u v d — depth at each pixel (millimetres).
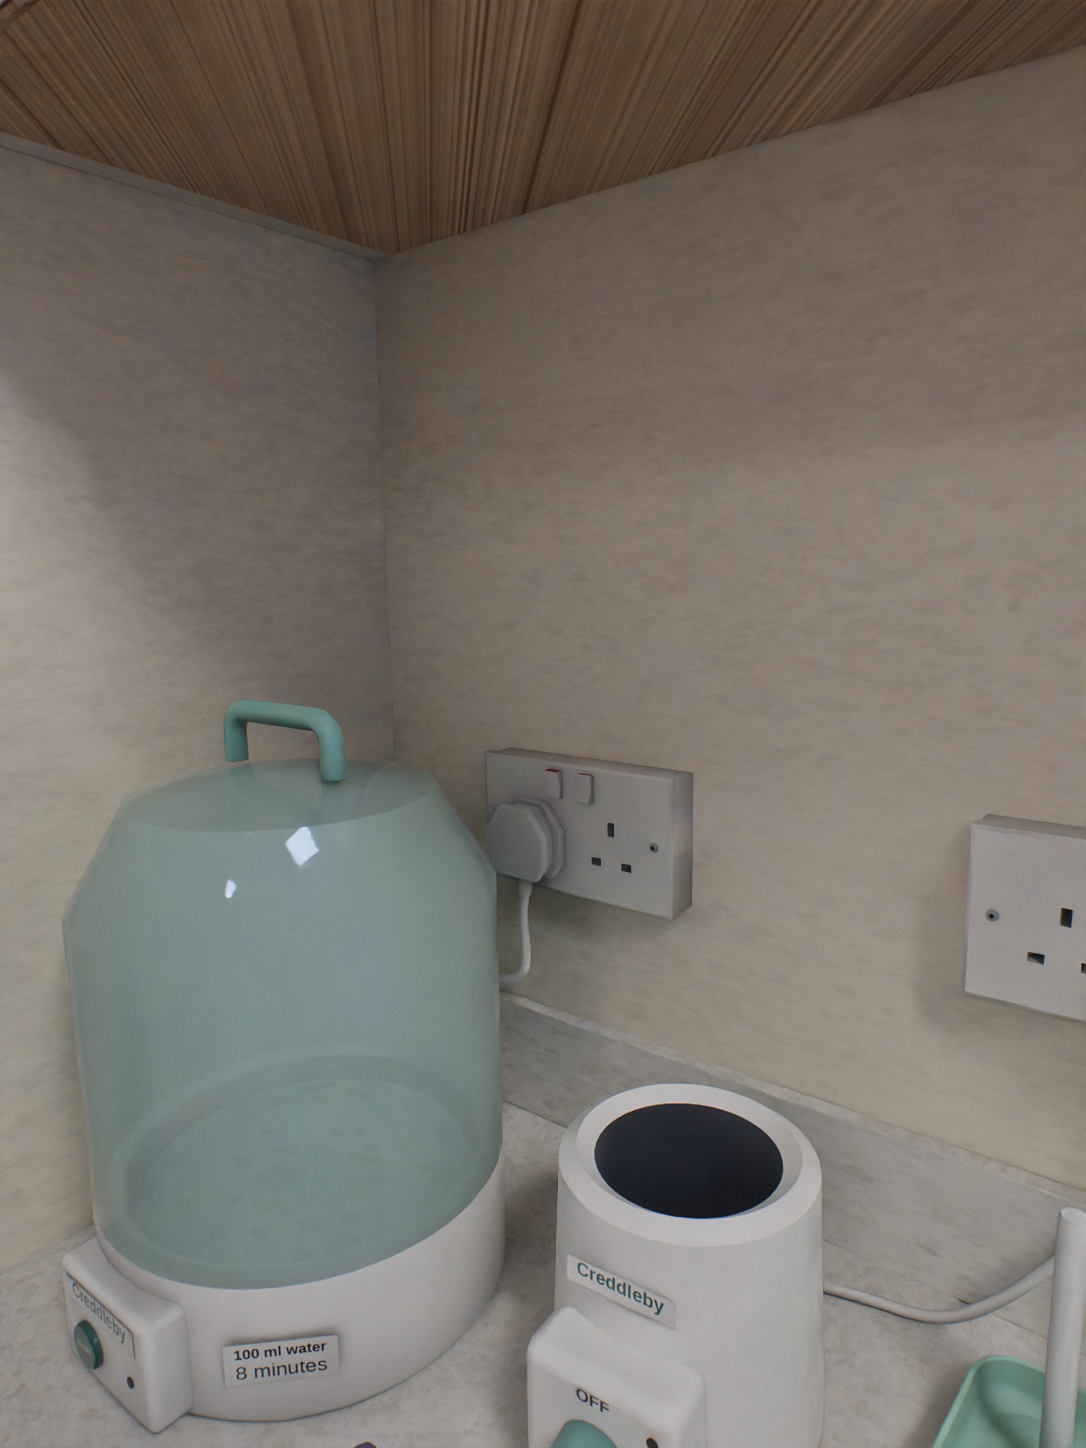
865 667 501
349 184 538
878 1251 530
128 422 549
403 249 651
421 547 688
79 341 523
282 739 654
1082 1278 378
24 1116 539
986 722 468
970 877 457
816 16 378
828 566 505
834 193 476
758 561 529
